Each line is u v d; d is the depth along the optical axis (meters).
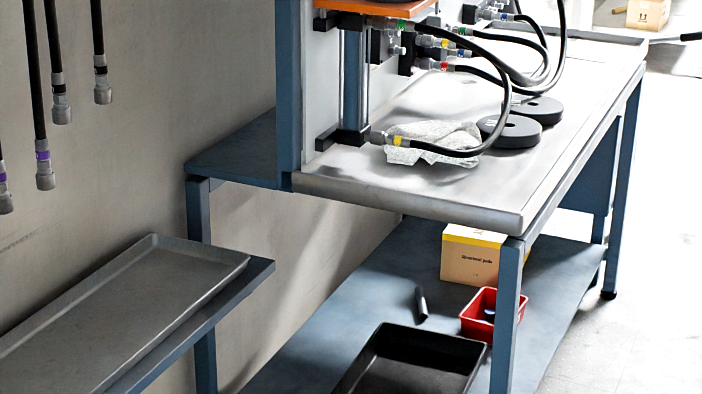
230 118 2.501
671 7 6.284
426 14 2.664
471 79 2.850
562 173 2.299
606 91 2.773
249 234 2.702
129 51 2.078
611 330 3.322
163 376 2.429
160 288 2.046
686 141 4.859
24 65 1.805
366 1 2.083
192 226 2.356
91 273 2.095
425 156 2.279
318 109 2.225
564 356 3.181
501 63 2.165
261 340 2.883
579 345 3.239
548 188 2.188
